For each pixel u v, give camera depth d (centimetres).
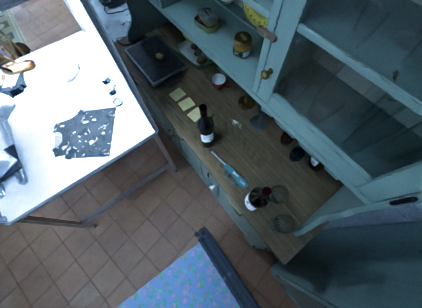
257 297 149.1
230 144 102.7
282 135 103.9
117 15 156.5
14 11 307.5
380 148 57.8
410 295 53.4
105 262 161.8
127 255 163.4
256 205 71.8
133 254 163.5
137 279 156.2
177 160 196.5
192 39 80.9
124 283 155.4
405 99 32.6
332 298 74.9
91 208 179.9
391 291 59.0
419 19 41.8
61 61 146.5
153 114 201.6
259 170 96.6
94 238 169.5
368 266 75.8
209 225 171.0
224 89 117.5
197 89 118.2
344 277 80.4
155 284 90.0
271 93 59.7
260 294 149.9
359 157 56.8
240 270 156.6
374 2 44.6
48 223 125.2
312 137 55.9
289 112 57.9
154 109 173.0
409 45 38.8
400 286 58.2
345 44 39.4
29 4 313.7
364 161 56.3
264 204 71.1
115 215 176.7
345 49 38.8
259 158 99.1
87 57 147.4
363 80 63.0
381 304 57.6
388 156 56.7
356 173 50.1
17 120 126.0
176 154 199.1
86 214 177.8
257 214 88.3
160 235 168.9
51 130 122.1
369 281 68.8
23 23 294.1
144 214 176.3
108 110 126.6
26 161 114.0
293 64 66.9
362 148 57.9
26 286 156.7
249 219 87.5
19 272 160.8
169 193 183.4
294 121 58.3
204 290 88.5
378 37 39.9
